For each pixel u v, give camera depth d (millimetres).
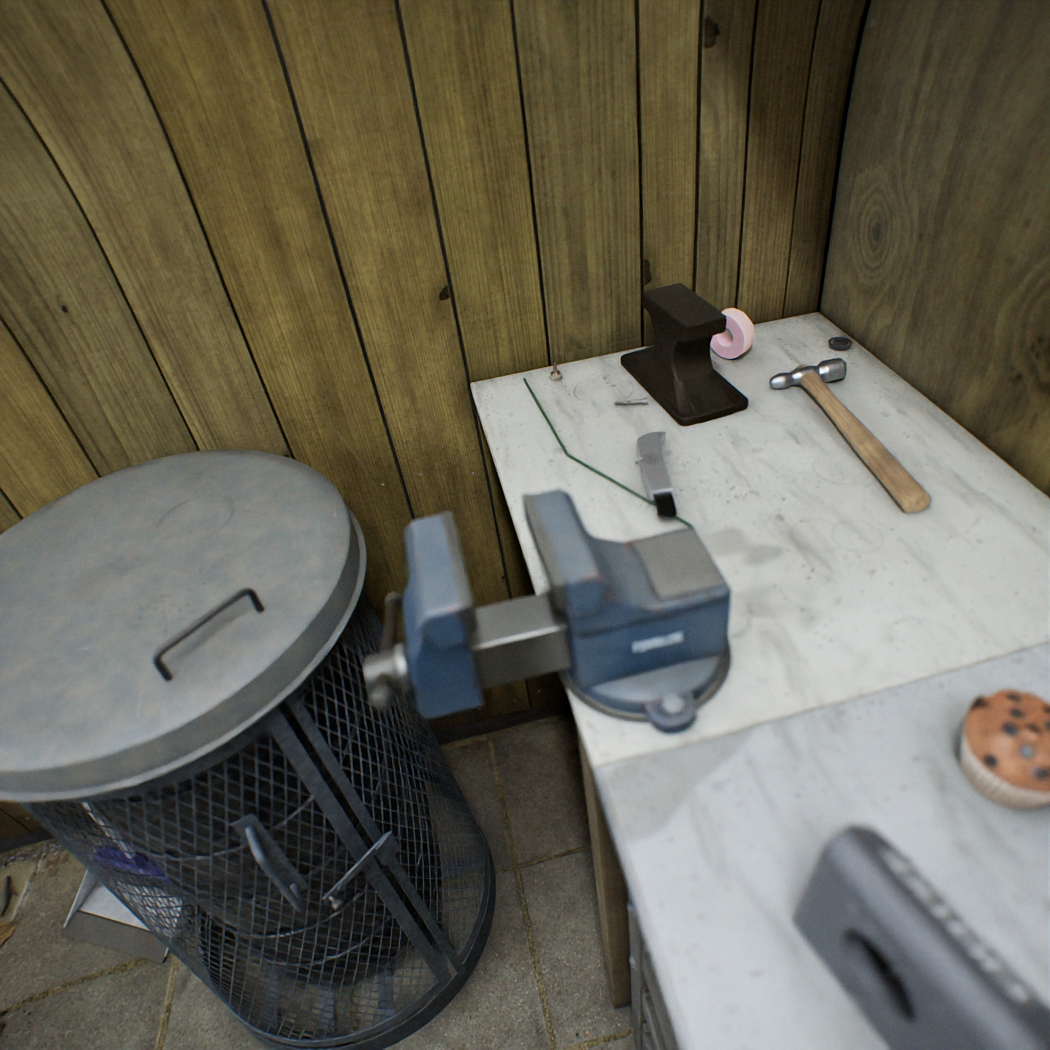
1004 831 512
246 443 1094
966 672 617
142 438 1051
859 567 729
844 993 448
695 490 850
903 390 961
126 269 897
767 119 948
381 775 1082
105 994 1380
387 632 694
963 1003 342
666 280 1072
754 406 970
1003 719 509
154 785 715
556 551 544
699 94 916
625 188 970
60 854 1607
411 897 1081
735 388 984
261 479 935
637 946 827
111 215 854
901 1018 394
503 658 610
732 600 715
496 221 962
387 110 848
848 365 1023
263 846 829
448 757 1696
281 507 884
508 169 922
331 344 1023
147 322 946
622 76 878
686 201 1000
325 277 962
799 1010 444
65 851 1611
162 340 966
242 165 852
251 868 941
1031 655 621
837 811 539
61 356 948
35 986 1412
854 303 1058
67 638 751
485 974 1336
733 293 1108
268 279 947
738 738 596
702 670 630
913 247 900
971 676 613
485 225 962
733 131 949
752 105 933
